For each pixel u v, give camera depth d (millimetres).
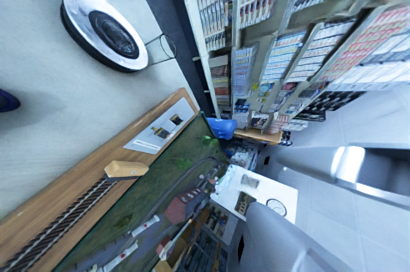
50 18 71
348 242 832
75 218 122
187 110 221
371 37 551
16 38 64
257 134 2222
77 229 129
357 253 761
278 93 1199
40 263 111
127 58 95
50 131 90
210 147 571
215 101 1626
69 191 107
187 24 767
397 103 937
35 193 97
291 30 732
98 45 78
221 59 973
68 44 80
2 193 82
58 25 74
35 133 84
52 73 80
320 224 1096
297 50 724
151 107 164
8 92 69
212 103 1665
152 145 176
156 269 1145
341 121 1443
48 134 90
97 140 121
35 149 87
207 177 962
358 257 748
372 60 763
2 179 80
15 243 90
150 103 159
